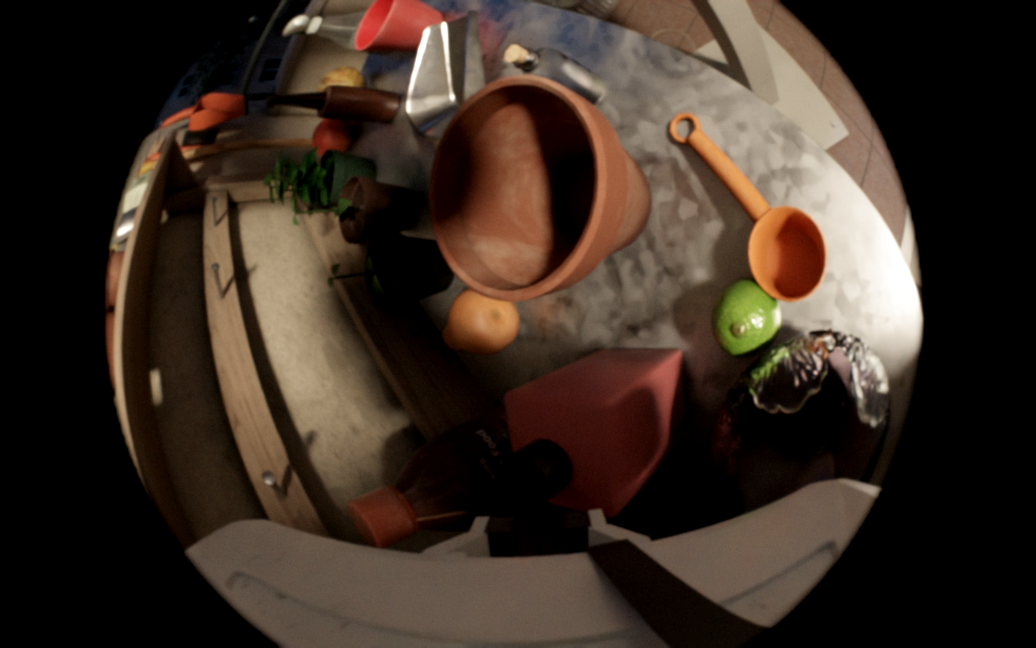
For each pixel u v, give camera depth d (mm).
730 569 54
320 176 468
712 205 247
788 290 206
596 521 114
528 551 321
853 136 549
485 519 126
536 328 380
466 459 266
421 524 226
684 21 843
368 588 62
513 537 118
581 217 319
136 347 173
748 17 355
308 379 392
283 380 372
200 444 250
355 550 81
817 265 187
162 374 261
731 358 254
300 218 600
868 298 162
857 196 155
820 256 184
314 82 934
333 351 441
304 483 299
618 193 185
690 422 283
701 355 271
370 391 426
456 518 236
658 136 264
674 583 51
